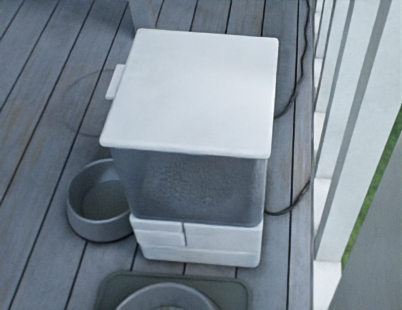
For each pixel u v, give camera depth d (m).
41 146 1.038
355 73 0.629
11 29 1.265
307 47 1.250
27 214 0.937
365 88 0.445
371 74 0.427
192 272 0.877
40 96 1.124
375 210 0.368
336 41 0.778
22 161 1.012
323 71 0.831
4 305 0.830
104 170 0.962
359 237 0.419
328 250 0.700
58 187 0.976
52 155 1.024
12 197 0.959
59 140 1.049
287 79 1.184
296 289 0.864
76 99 1.123
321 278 0.714
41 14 1.306
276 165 1.027
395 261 0.198
